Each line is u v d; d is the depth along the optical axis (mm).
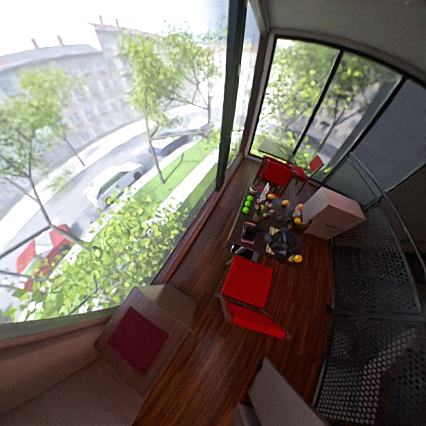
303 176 1748
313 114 1386
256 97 1714
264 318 529
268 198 1080
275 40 855
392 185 1042
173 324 431
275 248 793
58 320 240
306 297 1022
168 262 1307
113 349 314
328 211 1088
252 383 528
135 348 338
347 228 1086
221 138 1214
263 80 1417
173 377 610
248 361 693
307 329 788
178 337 393
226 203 1995
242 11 314
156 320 439
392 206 543
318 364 507
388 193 1138
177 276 1324
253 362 679
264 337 833
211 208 1844
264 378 494
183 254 1433
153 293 632
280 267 1314
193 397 479
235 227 931
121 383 330
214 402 441
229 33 427
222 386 547
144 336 380
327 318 800
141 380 245
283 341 767
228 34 435
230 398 458
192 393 506
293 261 724
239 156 2684
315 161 1579
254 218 924
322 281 1097
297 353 649
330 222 1179
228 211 1897
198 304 1121
